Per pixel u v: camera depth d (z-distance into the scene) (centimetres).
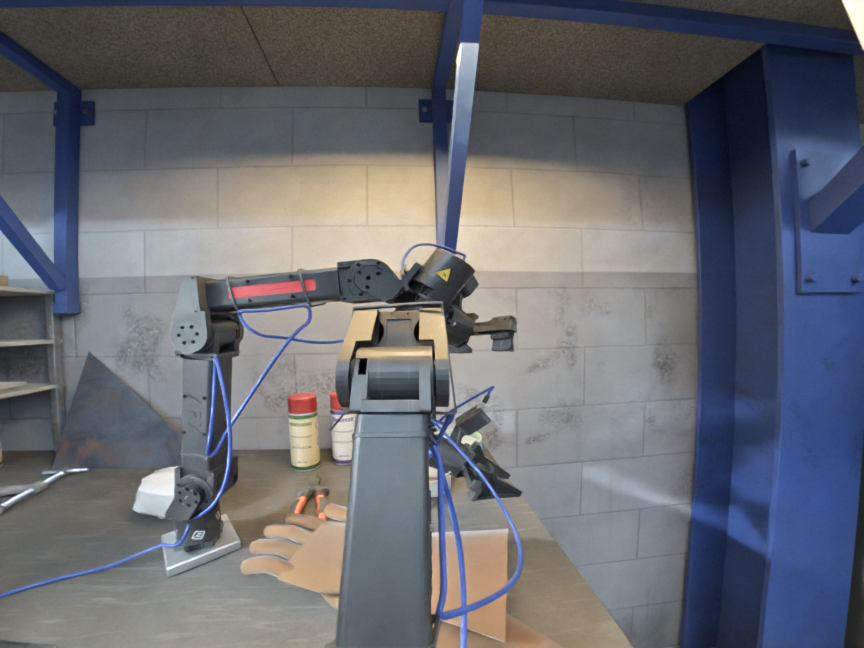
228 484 46.0
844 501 71.6
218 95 82.9
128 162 81.6
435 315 30.3
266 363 85.1
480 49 72.6
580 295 90.6
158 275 82.8
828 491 71.1
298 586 38.5
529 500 90.7
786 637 71.2
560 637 30.9
